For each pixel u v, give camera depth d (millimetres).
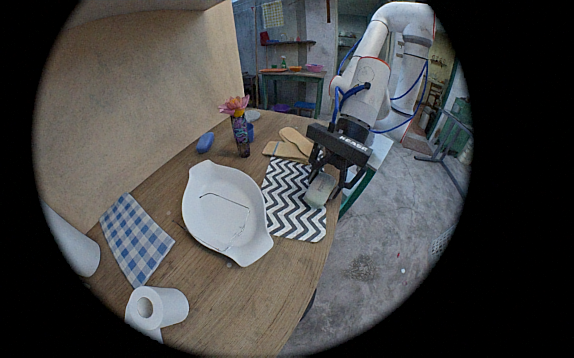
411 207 663
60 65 104
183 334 74
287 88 2344
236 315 114
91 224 211
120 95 271
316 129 230
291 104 2480
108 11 139
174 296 115
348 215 832
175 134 469
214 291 148
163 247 205
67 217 144
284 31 1773
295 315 105
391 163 1109
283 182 335
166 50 346
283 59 1991
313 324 308
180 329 80
